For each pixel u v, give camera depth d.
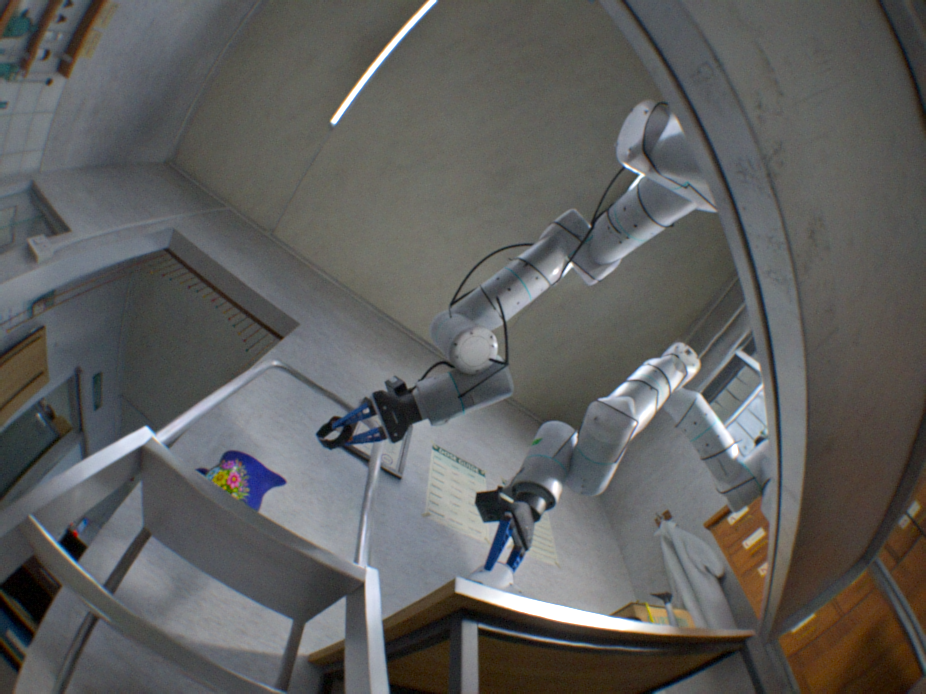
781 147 0.108
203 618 0.463
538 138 1.918
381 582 0.852
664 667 0.611
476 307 0.810
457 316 0.788
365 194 2.040
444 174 2.004
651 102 0.416
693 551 1.336
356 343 1.804
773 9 0.100
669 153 0.388
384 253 2.186
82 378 1.802
